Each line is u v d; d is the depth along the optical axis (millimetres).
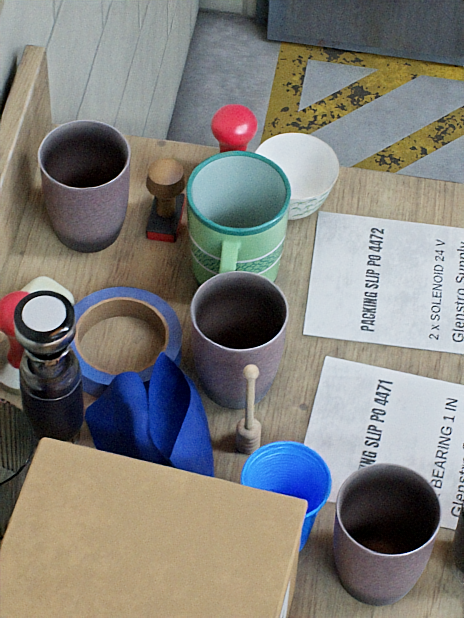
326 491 1311
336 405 1453
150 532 1222
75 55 1869
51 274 1533
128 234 1562
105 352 1483
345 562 1298
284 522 1229
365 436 1435
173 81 2723
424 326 1505
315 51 2861
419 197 1596
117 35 2125
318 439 1433
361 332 1500
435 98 2804
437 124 2768
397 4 2749
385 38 2812
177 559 1209
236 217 1537
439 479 1412
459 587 1355
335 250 1554
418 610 1342
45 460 1256
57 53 1769
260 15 2884
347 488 1298
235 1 2885
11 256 1544
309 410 1452
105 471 1251
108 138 1514
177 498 1239
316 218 1579
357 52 2862
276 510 1235
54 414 1364
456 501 1400
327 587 1352
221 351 1371
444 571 1363
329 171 1560
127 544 1216
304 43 2854
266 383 1423
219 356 1378
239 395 1422
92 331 1496
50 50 1732
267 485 1363
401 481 1314
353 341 1496
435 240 1564
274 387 1465
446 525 1386
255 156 1477
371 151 2731
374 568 1276
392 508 1344
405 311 1515
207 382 1423
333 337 1496
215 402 1451
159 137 2655
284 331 1390
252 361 1380
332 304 1517
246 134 1528
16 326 1293
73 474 1249
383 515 1353
